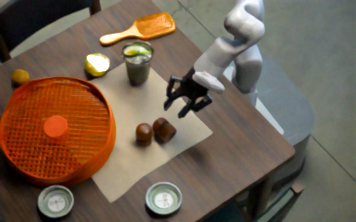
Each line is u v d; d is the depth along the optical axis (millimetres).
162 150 2036
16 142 2048
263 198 2252
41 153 1965
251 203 2304
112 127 1988
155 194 1946
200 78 1849
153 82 2171
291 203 1912
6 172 1992
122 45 2253
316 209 2759
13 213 1919
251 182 1979
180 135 2064
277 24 3294
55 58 2223
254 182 1982
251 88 2500
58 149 2036
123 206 1936
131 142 2050
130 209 1931
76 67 2203
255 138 2060
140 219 1914
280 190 2807
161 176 1989
